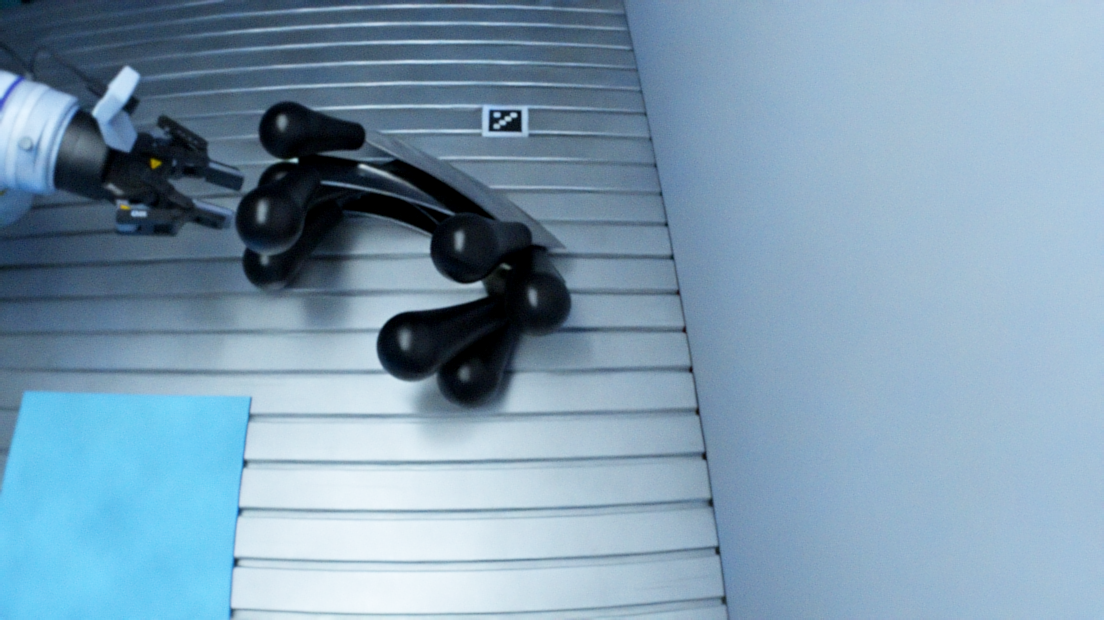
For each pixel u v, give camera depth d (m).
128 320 0.642
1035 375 0.228
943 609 0.276
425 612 0.545
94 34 0.874
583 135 0.852
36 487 0.533
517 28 0.948
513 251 0.611
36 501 0.527
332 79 0.854
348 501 0.585
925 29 0.286
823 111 0.400
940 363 0.291
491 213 0.690
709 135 0.627
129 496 0.548
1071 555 0.201
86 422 0.576
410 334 0.532
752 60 0.511
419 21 0.935
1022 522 0.230
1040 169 0.221
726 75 0.572
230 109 0.810
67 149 0.448
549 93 0.880
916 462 0.309
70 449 0.559
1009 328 0.243
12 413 0.579
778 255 0.480
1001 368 0.248
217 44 0.876
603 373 0.694
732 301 0.578
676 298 0.737
